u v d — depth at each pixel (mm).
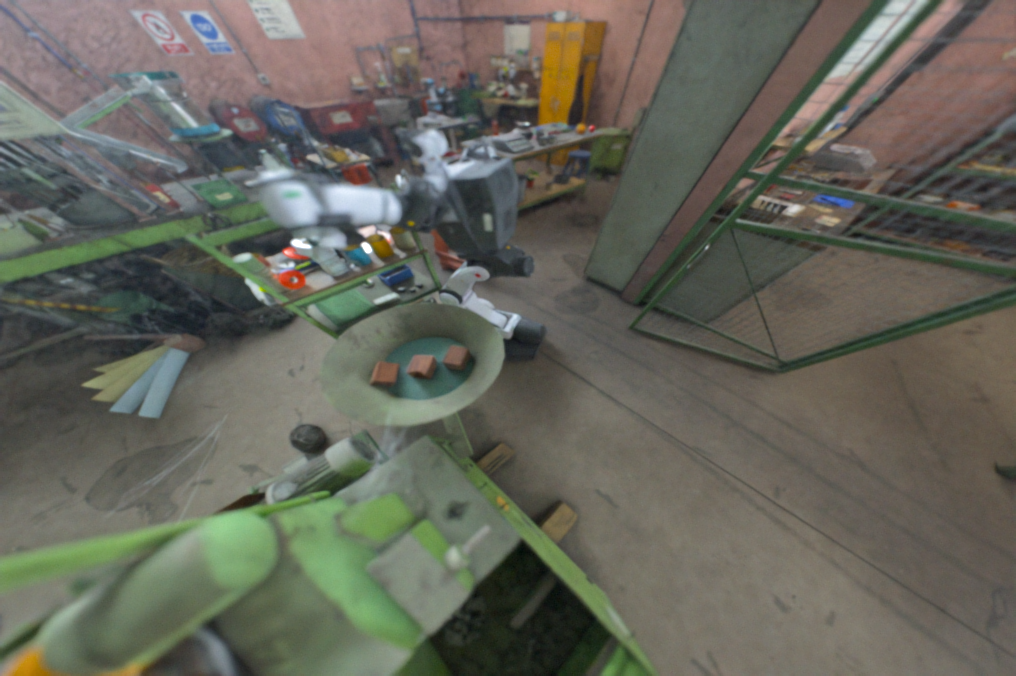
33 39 2214
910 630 939
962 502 1188
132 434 1422
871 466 1287
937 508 1174
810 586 1015
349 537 509
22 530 1151
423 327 1097
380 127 3686
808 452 1332
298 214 483
